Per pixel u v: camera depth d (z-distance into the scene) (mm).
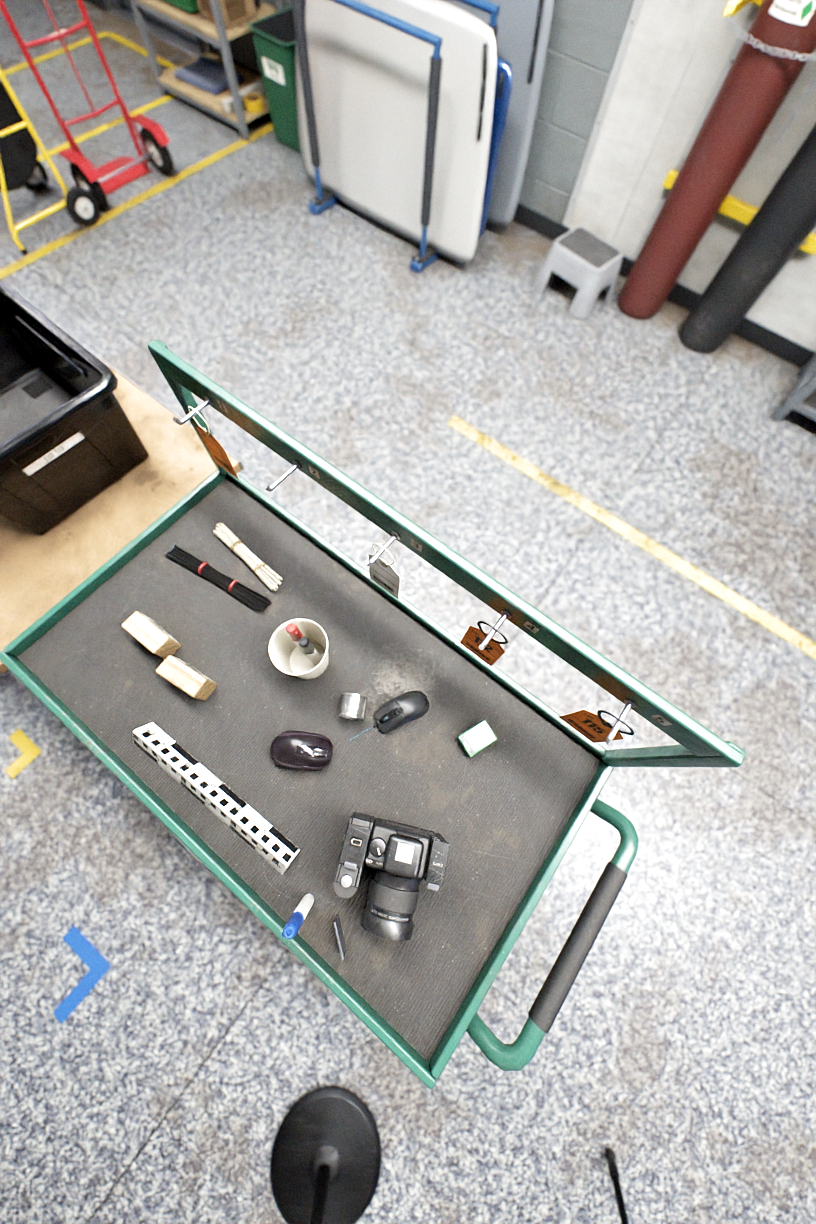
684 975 1315
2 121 2027
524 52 1917
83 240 2355
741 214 1955
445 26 1724
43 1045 1191
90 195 2316
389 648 759
